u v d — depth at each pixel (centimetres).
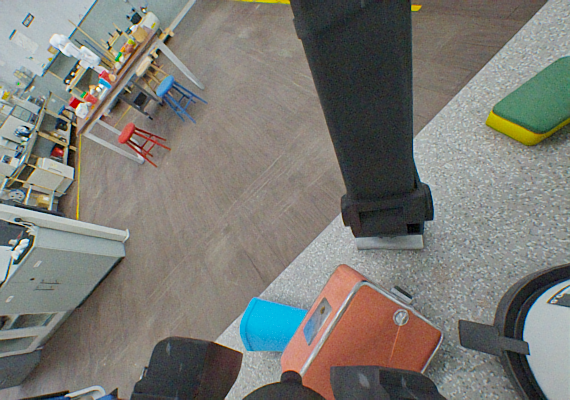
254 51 254.5
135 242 235.9
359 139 13.8
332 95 12.2
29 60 386.8
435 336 21.1
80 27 396.7
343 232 33.9
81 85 443.2
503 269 23.6
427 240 28.0
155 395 9.5
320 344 19.4
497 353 19.1
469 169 28.5
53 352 240.0
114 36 384.2
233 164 198.7
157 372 10.5
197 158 233.5
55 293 212.8
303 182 152.1
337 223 34.9
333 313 20.3
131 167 315.2
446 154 30.5
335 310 20.3
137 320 188.4
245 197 175.6
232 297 147.6
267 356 33.0
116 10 408.6
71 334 234.5
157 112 341.4
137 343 178.2
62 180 420.6
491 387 21.2
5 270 186.1
